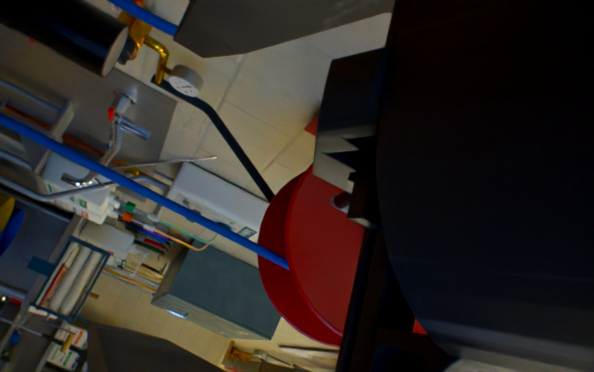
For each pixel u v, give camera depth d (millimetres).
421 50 64
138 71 1523
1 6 455
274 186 1899
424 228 63
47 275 2755
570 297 55
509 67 56
